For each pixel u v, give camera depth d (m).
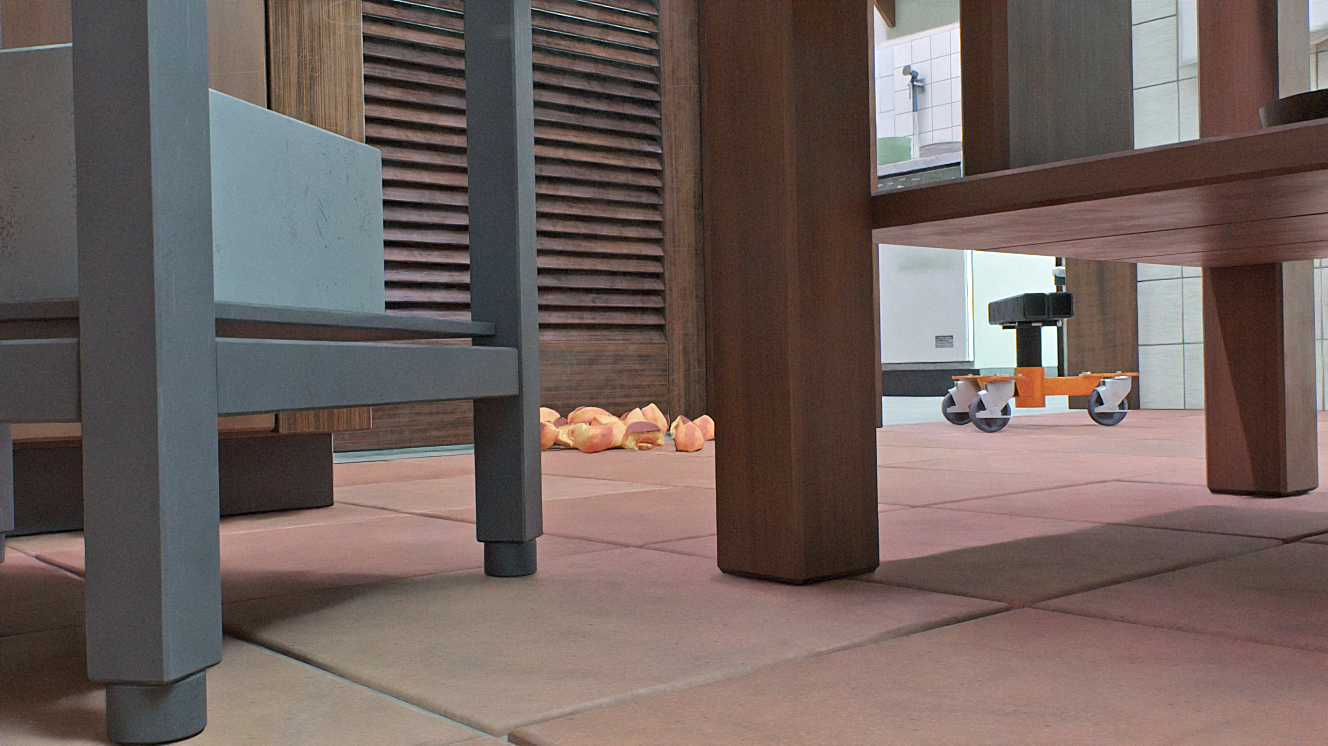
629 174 2.207
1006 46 0.687
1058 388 2.274
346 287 0.670
